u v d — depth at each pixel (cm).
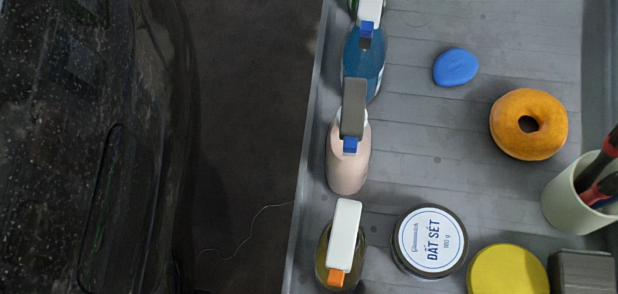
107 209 65.2
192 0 193.6
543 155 87.5
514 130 87.9
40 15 55.2
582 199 77.4
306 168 86.4
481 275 83.4
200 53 187.9
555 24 97.0
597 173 78.8
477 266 83.7
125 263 72.7
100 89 63.0
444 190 89.1
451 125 92.1
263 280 166.3
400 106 93.3
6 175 51.1
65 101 57.3
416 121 92.4
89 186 61.6
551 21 97.2
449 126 92.0
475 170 90.0
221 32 190.0
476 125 92.0
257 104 182.3
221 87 184.2
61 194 57.3
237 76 185.3
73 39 58.5
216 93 183.6
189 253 107.1
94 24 62.0
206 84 184.6
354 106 67.0
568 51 95.6
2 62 52.5
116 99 66.1
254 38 189.2
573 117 92.3
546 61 95.2
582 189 83.1
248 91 183.7
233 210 172.4
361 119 66.4
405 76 94.8
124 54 67.8
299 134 179.2
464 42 96.3
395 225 83.2
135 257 76.0
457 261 81.5
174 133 89.6
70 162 58.4
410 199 88.8
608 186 67.8
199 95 114.1
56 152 56.3
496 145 91.1
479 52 95.9
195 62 108.3
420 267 81.3
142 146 74.0
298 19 191.0
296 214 84.3
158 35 79.9
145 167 75.9
